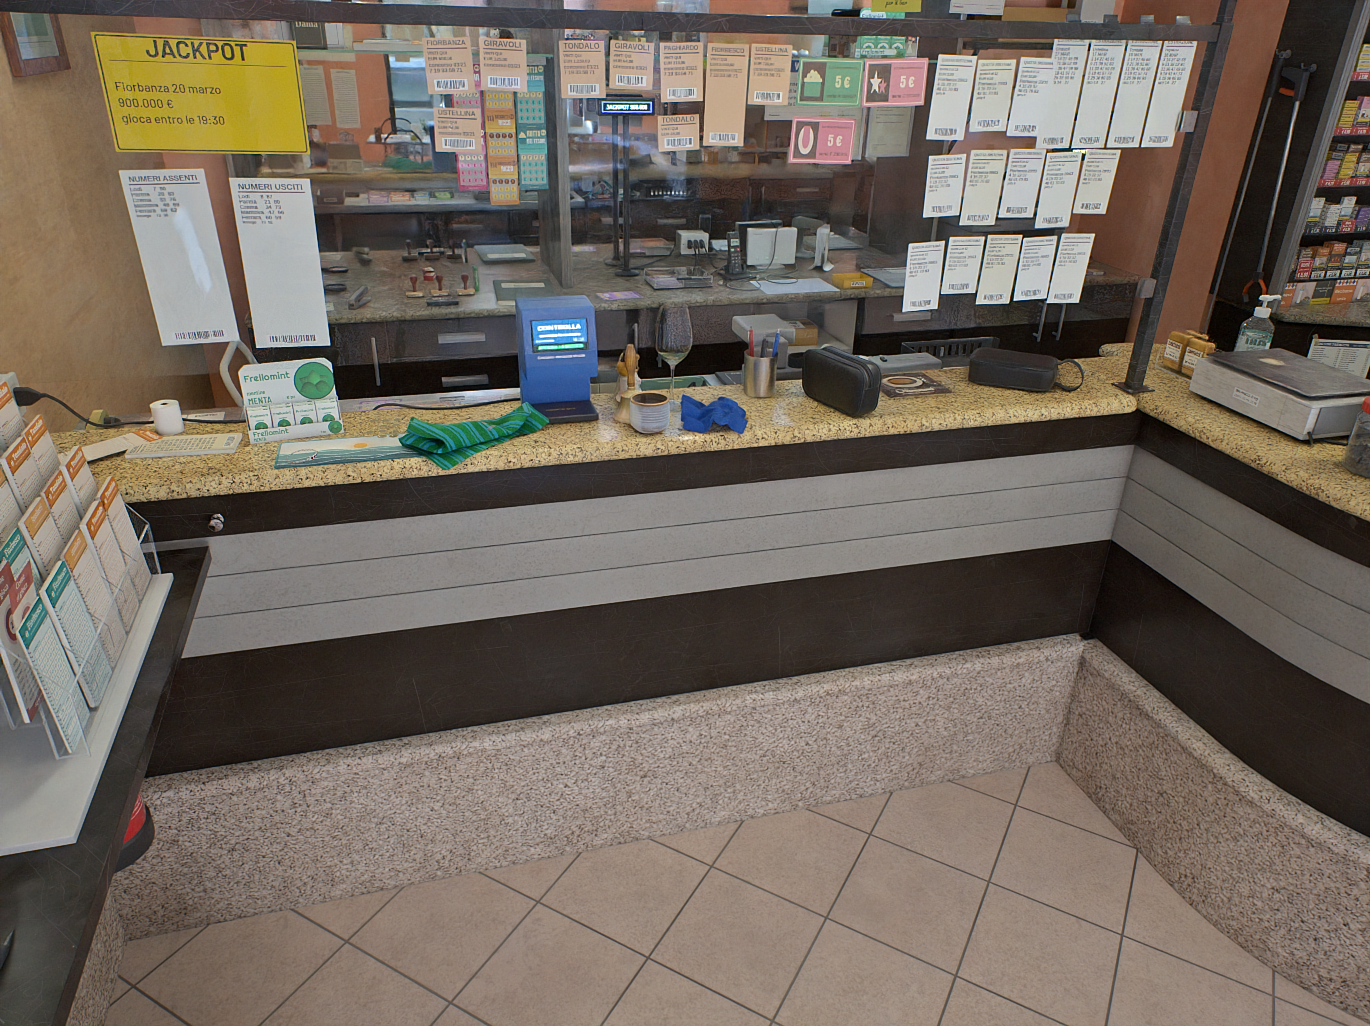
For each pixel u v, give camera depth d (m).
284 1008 2.028
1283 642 2.003
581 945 2.178
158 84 1.534
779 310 4.245
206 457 1.836
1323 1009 2.083
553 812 2.340
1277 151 3.444
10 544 1.264
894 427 2.103
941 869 2.398
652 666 2.269
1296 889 2.073
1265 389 2.073
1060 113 1.975
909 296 2.054
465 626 2.085
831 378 2.121
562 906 2.272
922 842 2.477
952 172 1.958
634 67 1.710
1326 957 2.067
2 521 1.321
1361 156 3.420
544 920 2.236
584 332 1.966
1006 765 2.715
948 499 2.271
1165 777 2.343
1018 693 2.599
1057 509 2.376
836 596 2.326
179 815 2.060
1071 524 2.410
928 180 1.951
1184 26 1.940
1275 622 2.015
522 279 3.773
